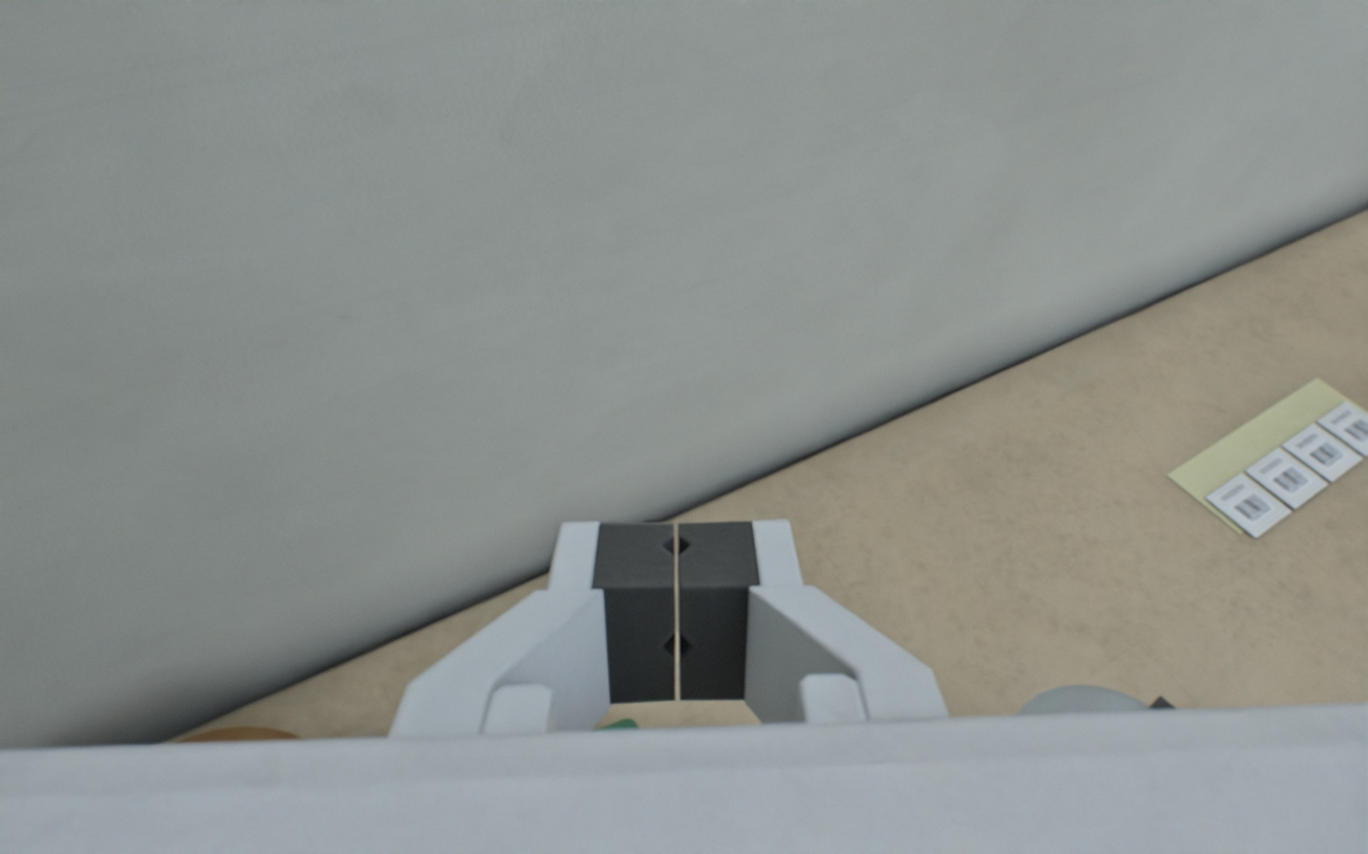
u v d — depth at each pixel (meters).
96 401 0.325
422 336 0.382
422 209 0.343
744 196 0.428
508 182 0.355
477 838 0.062
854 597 0.533
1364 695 0.517
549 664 0.096
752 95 0.391
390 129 0.316
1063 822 0.066
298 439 0.384
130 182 0.284
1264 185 0.723
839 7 0.384
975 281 0.587
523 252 0.381
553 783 0.067
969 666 0.510
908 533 0.567
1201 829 0.066
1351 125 0.735
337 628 0.479
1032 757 0.071
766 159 0.420
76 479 0.341
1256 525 0.589
